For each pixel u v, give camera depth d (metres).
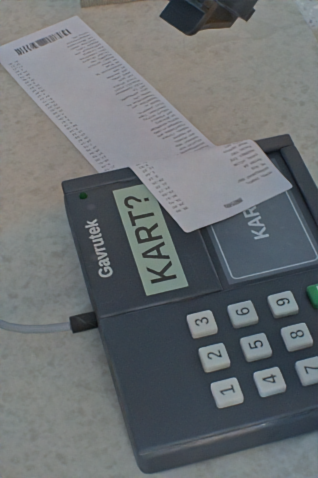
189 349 0.530
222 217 0.596
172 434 0.495
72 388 0.554
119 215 0.598
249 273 0.567
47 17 0.793
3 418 0.543
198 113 0.705
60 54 0.758
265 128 0.691
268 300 0.546
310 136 0.684
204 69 0.738
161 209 0.599
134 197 0.606
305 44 0.754
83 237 0.587
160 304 0.552
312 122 0.693
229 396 0.504
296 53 0.747
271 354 0.523
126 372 0.521
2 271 0.615
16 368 0.565
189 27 0.598
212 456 0.510
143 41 0.765
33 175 0.670
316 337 0.531
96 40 0.768
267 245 0.581
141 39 0.767
